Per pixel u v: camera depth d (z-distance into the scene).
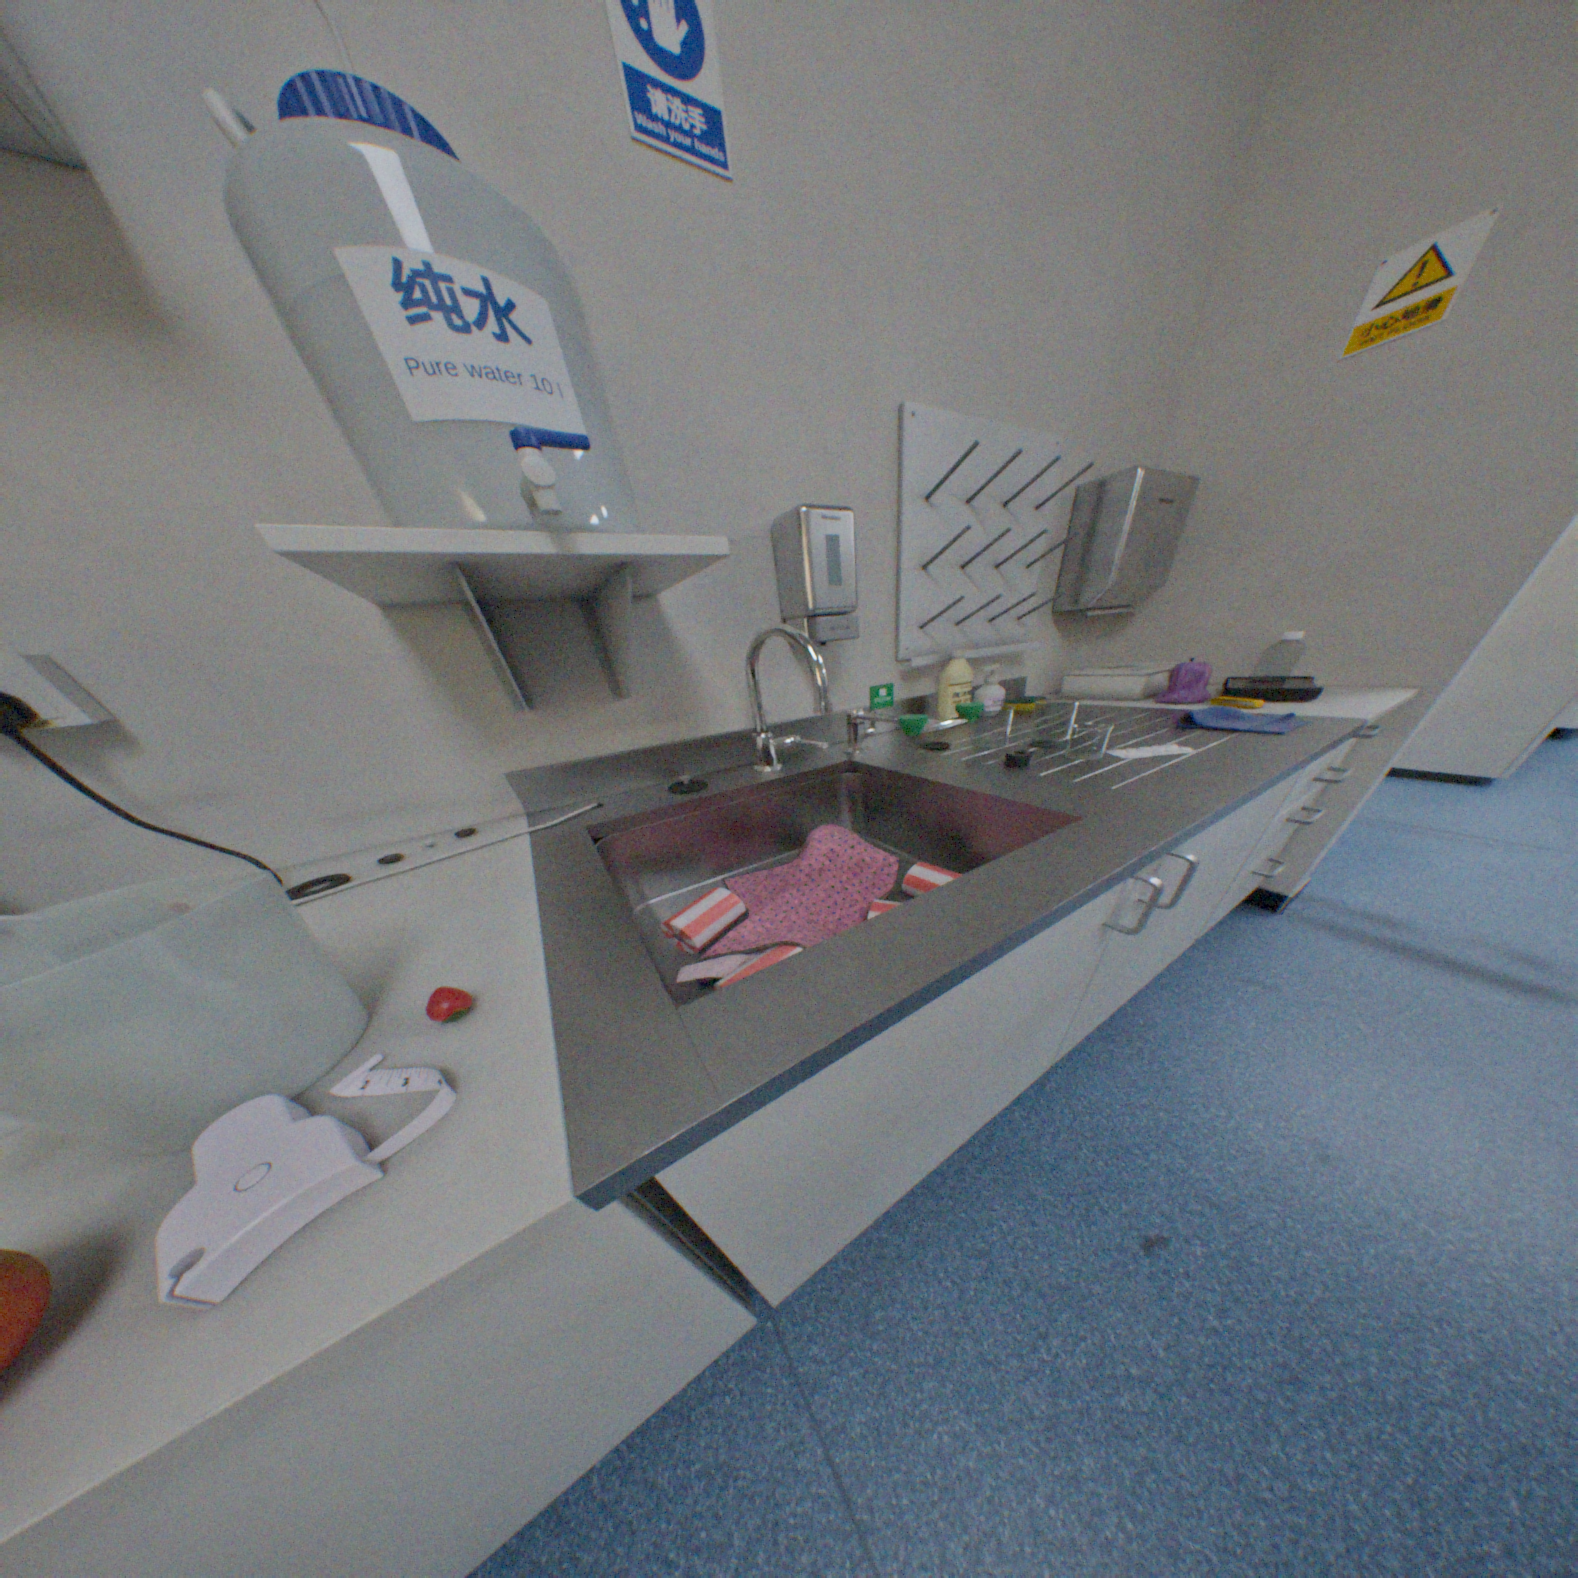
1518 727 1.754
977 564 0.897
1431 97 0.675
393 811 0.584
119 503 0.382
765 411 0.601
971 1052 0.498
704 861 0.713
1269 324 0.873
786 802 0.749
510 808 0.657
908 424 0.695
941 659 0.919
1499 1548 0.405
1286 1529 0.423
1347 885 1.337
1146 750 0.657
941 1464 0.473
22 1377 0.142
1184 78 0.693
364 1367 0.206
